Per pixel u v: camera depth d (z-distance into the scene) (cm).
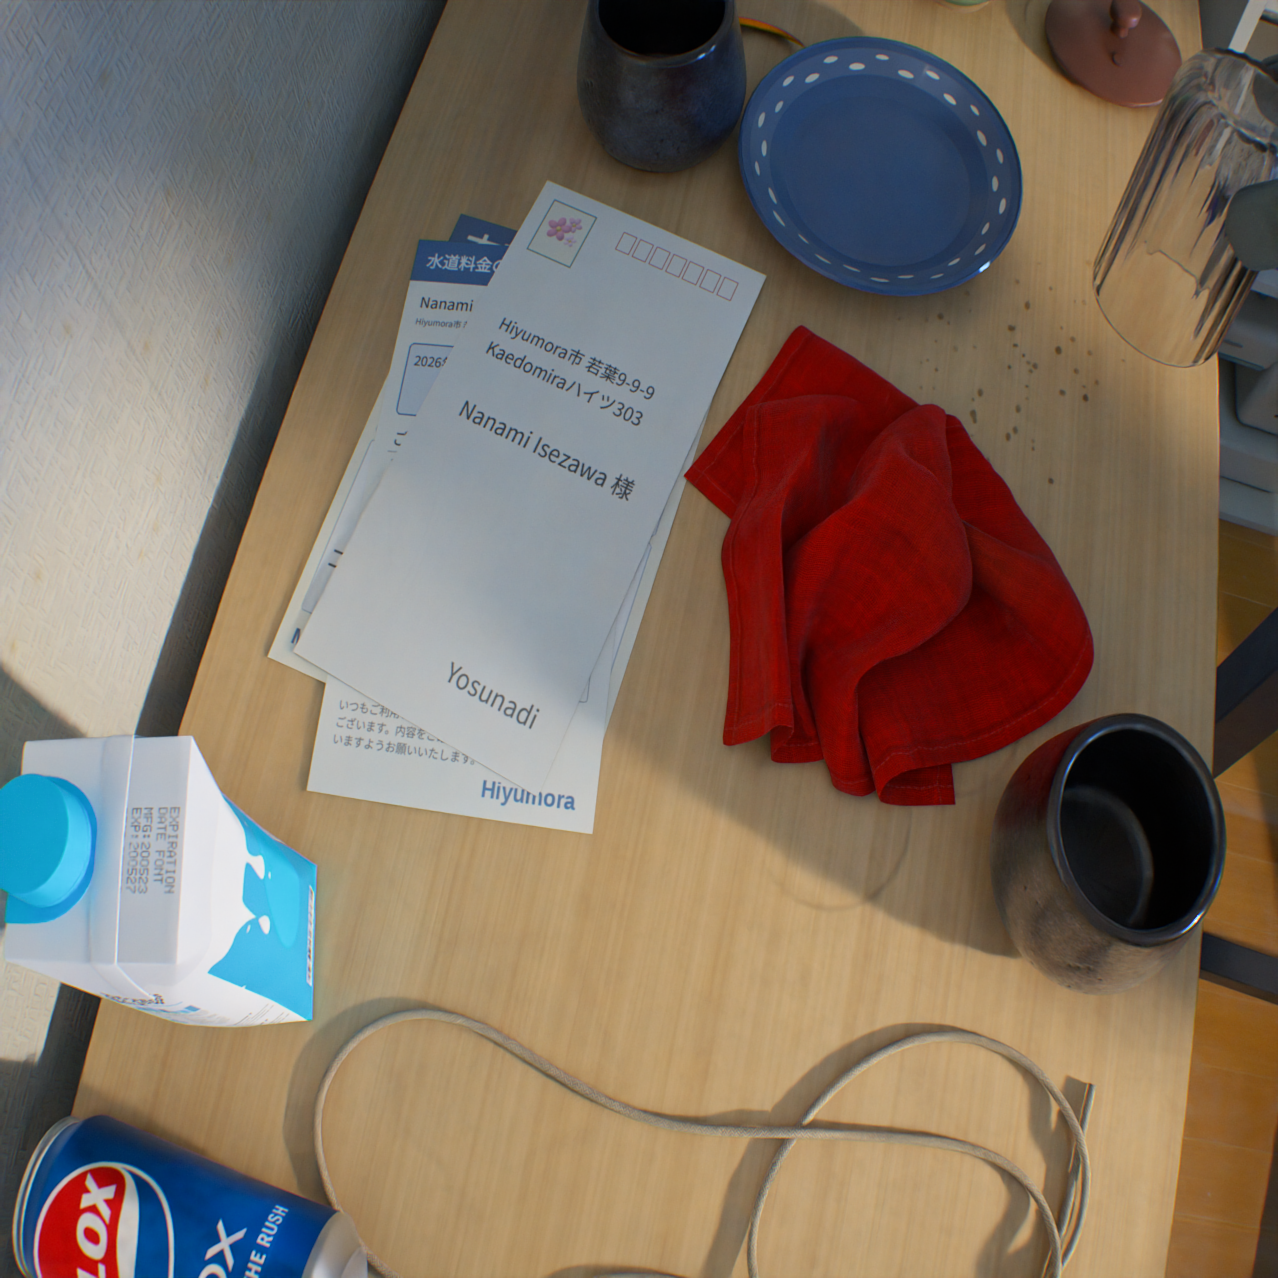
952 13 57.6
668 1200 38.9
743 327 50.5
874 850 43.0
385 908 42.5
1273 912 124.8
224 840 31.9
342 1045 40.5
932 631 42.1
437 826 43.6
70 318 36.0
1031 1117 39.5
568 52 56.8
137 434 41.9
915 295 51.3
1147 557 46.8
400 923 42.3
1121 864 41.8
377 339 51.0
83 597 40.1
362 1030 40.6
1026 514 47.5
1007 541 46.0
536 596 46.4
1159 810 41.2
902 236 51.6
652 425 48.9
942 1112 39.7
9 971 38.4
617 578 46.6
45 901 28.5
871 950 41.7
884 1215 38.5
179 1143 39.6
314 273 55.1
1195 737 44.1
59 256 34.6
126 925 28.9
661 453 48.4
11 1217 39.8
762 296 51.3
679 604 46.4
